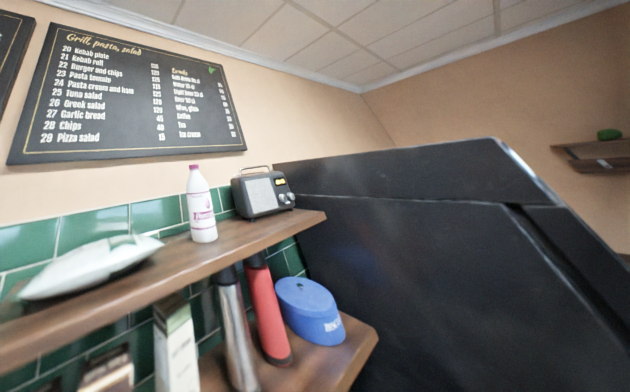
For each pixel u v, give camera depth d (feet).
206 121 2.672
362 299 1.840
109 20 2.827
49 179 1.615
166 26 3.282
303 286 1.808
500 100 5.108
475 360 1.294
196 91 2.876
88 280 0.982
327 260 2.133
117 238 1.264
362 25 3.964
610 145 3.975
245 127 3.220
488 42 5.264
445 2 3.605
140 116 2.198
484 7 3.881
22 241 1.363
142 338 1.417
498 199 1.270
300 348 1.480
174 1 2.881
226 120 2.887
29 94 1.748
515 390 1.169
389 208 1.727
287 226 1.666
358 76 6.592
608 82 4.037
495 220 1.273
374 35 4.359
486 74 5.326
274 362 1.382
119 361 1.019
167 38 3.339
